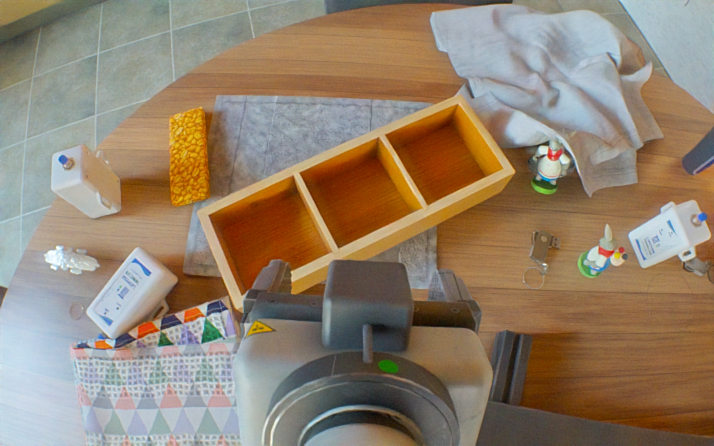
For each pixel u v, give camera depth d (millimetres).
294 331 168
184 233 469
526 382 422
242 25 1533
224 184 483
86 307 438
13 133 1378
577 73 545
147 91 1432
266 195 442
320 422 156
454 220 479
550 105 520
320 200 471
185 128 494
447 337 170
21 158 1343
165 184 488
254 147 500
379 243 424
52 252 440
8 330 424
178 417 386
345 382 135
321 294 450
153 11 1565
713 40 1248
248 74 540
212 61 547
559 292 454
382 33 566
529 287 454
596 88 508
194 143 486
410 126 461
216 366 404
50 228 467
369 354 140
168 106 523
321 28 567
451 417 141
